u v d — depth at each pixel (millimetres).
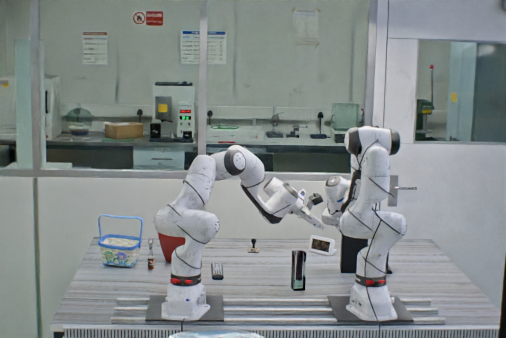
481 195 4707
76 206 4655
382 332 3302
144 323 3292
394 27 4539
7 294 4728
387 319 3310
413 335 3308
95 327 3251
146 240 4495
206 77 4557
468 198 4707
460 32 4552
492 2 4530
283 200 3774
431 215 4718
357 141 3387
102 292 3650
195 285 3349
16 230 4668
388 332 3300
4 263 4698
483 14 4539
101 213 4665
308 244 4485
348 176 4668
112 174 4630
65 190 4638
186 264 3331
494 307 3552
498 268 4781
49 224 4667
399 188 4625
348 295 3681
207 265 4077
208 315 3327
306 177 4662
